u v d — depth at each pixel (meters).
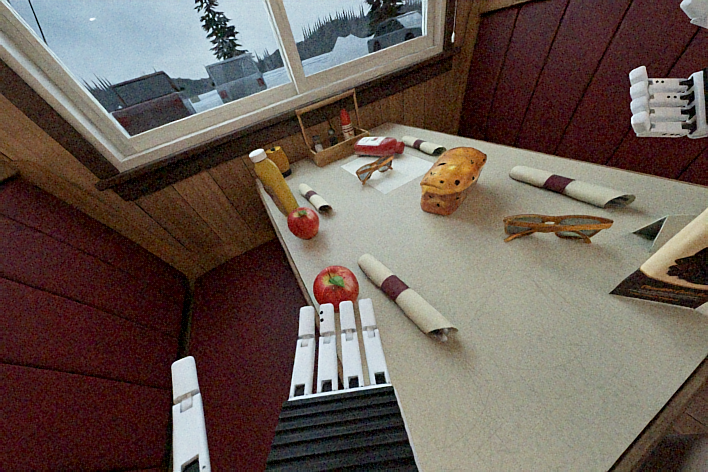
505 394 0.246
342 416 0.120
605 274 0.314
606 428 0.211
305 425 0.117
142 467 0.469
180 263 0.959
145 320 0.670
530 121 0.971
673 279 0.239
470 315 0.317
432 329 0.292
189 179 0.834
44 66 0.593
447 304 0.336
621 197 0.385
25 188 0.597
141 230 0.822
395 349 0.307
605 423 0.213
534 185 0.480
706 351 0.233
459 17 0.984
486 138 1.175
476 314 0.316
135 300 0.679
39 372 0.410
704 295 0.238
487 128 1.149
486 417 0.236
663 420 0.206
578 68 0.784
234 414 0.561
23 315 0.438
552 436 0.215
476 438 0.226
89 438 0.417
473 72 1.097
